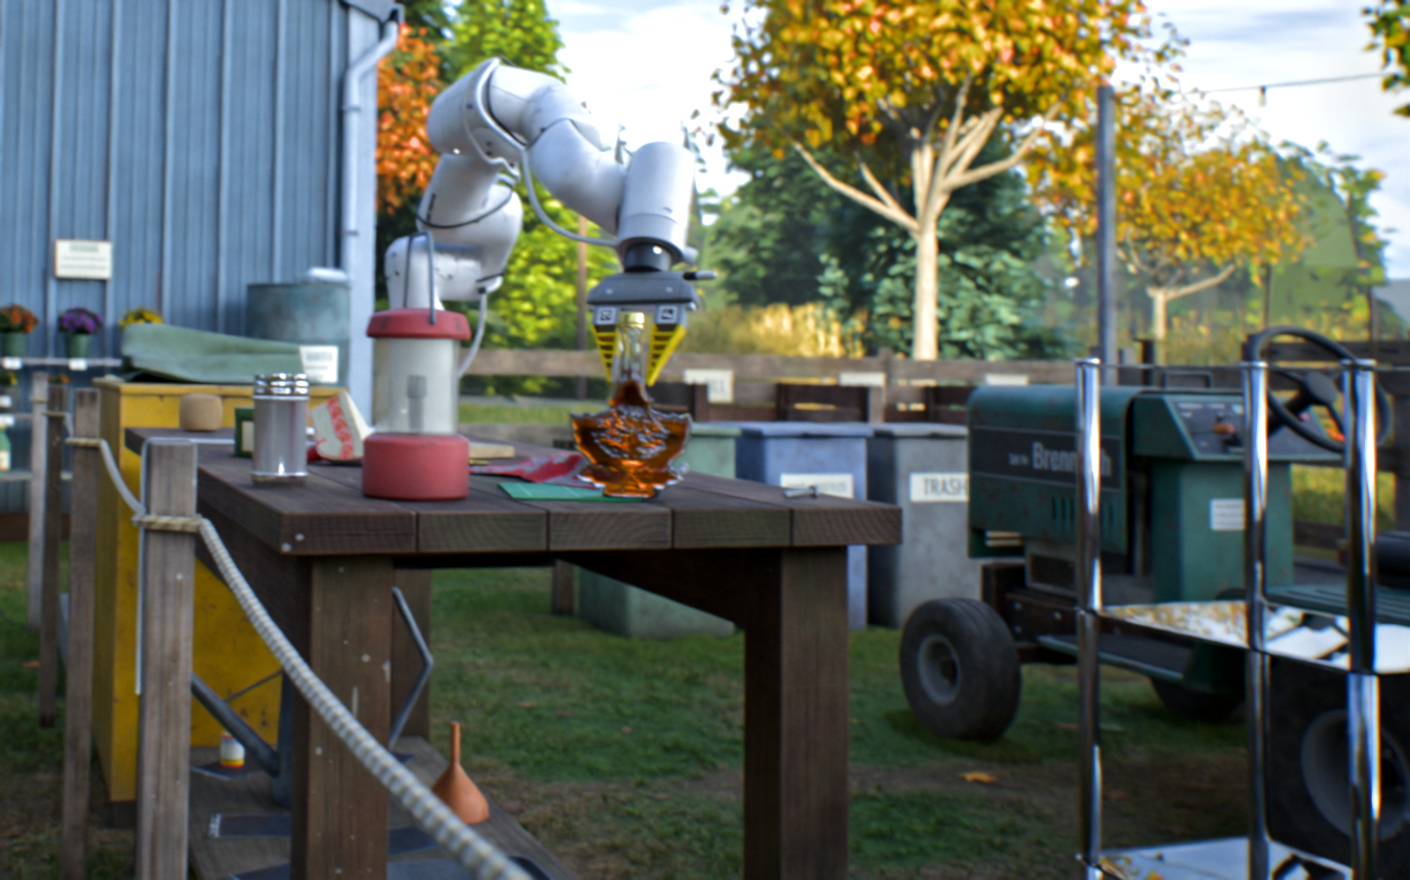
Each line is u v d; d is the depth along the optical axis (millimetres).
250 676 3218
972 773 3670
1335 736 2873
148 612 1407
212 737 3191
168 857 1400
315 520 1372
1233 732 4104
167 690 1407
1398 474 7650
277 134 8264
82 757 2681
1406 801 2685
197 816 2438
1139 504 3852
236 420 2123
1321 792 2858
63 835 2668
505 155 2024
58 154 7949
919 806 3394
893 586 5682
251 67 8272
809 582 1545
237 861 2223
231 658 3209
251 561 1763
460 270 2232
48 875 2801
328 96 8374
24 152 7931
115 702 3142
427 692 2999
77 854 2671
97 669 3612
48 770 3558
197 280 8139
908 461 5709
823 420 8370
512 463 2089
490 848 608
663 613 5417
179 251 8121
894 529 1528
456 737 2476
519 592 6417
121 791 3136
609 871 2914
